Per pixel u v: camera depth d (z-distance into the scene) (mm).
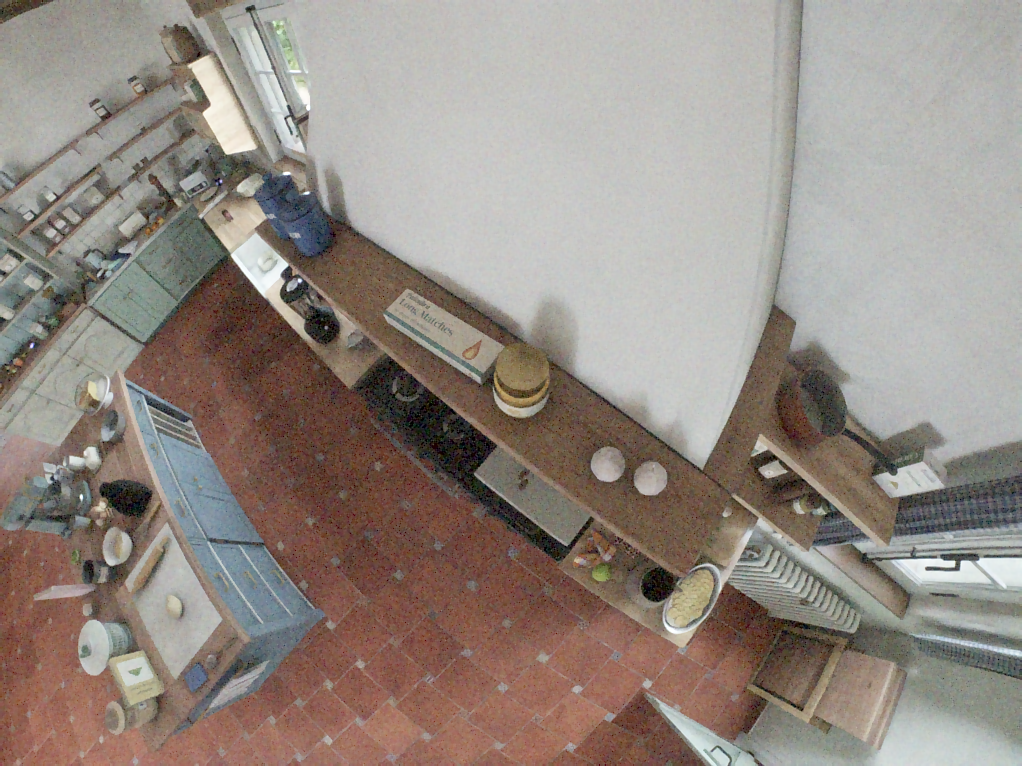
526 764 1422
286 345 2609
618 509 476
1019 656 418
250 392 2438
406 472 2226
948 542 631
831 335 562
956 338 338
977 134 182
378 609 1856
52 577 1573
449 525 2096
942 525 459
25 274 1459
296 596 1698
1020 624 459
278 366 2532
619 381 500
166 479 1408
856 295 463
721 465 498
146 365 2550
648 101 242
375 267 651
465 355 540
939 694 658
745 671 1612
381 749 1429
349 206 652
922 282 344
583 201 359
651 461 503
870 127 272
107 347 2220
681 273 340
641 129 266
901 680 801
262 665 1219
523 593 1929
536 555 2025
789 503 835
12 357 1573
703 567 1142
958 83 168
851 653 1081
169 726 753
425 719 1551
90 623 776
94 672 692
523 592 1932
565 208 379
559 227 401
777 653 1565
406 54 333
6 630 1281
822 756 884
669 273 350
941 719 594
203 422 2320
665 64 209
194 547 1234
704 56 185
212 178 2354
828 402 605
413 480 2206
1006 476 352
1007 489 300
